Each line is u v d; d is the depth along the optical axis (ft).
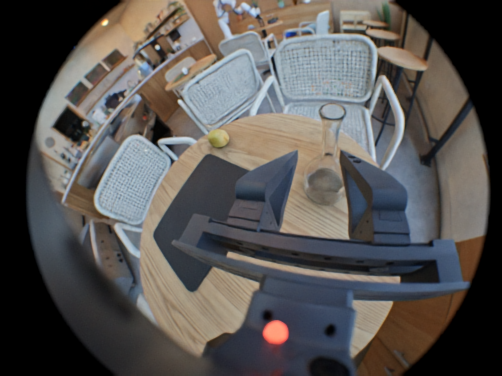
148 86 6.489
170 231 0.986
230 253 0.786
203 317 0.662
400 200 0.168
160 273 0.878
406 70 3.617
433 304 0.760
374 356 1.137
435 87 2.010
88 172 2.441
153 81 6.594
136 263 4.193
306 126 0.989
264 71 6.550
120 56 8.059
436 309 0.682
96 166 2.503
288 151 0.946
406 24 2.098
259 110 5.231
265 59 4.234
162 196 1.209
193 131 6.253
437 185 2.139
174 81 3.552
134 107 4.046
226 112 2.977
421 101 2.892
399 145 2.892
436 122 2.235
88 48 5.085
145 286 0.872
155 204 1.203
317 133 0.932
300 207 0.768
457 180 1.512
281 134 1.031
